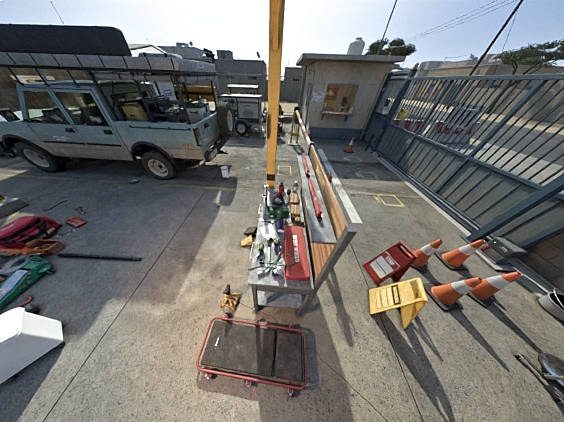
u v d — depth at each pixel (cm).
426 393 127.4
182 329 155.0
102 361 136.2
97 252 218.7
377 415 118.2
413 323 164.4
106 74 248.3
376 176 421.7
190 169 421.9
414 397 125.5
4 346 111.5
